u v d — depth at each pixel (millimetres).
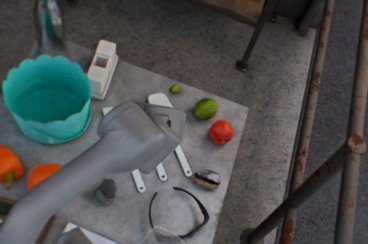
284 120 2021
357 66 1153
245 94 2027
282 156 1927
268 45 2208
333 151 2019
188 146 1186
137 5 2092
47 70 1095
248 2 1852
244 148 1892
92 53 1238
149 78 1252
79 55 1223
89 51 1238
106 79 1183
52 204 508
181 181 1134
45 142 1076
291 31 2299
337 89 2203
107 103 1179
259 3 1868
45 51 1146
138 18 2058
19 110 1099
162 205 1091
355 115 1061
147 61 1960
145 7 2100
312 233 1798
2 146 986
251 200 1788
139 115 559
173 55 2015
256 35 1887
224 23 2194
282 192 1845
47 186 509
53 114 1118
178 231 1072
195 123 1226
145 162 577
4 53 1786
